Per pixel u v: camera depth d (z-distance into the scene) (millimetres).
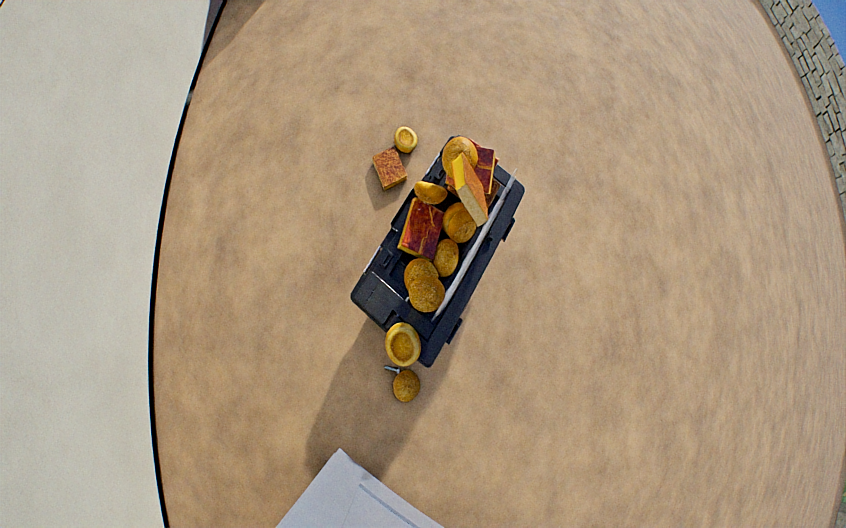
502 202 676
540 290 841
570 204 889
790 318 761
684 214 883
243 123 969
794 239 856
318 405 792
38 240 335
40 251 343
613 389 778
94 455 453
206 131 972
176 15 795
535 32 1036
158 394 789
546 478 739
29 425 239
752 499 595
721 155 947
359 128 946
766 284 812
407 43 1017
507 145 928
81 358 477
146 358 775
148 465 682
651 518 676
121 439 585
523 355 808
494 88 973
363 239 876
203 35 1017
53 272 392
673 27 1126
